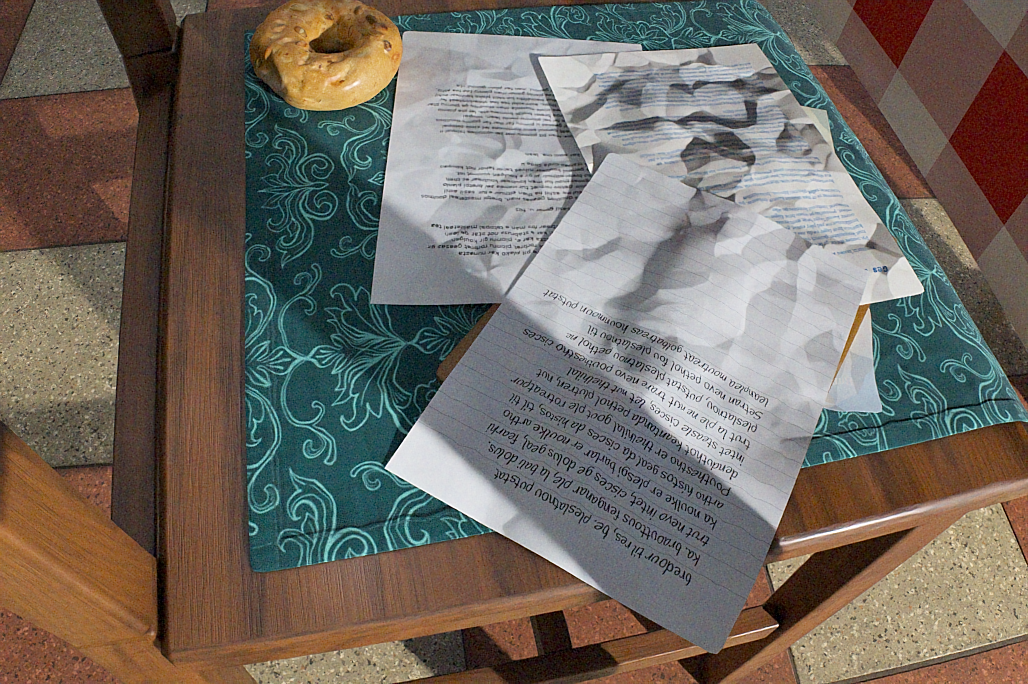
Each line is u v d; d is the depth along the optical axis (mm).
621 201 416
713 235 402
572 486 321
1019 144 149
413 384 352
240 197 410
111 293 922
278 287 377
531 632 735
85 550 244
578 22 517
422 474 327
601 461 327
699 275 385
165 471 323
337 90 434
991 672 727
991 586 780
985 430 358
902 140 186
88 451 805
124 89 1133
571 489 321
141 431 355
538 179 428
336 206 409
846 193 434
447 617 299
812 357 369
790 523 326
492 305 375
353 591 299
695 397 350
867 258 407
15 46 1188
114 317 903
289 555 304
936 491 338
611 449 330
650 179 425
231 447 330
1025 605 768
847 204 429
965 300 1007
